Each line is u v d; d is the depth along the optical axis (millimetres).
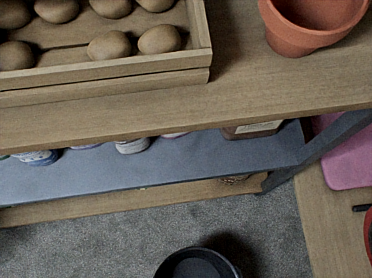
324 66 517
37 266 1316
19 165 881
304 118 1240
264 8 438
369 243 1059
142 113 495
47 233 1346
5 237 1340
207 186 1277
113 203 1257
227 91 505
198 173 882
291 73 513
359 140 1193
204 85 507
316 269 1115
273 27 442
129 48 490
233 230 1357
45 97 470
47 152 825
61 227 1352
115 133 488
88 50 484
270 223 1366
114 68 423
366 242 1092
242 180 1232
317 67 516
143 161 887
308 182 1184
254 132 854
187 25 522
